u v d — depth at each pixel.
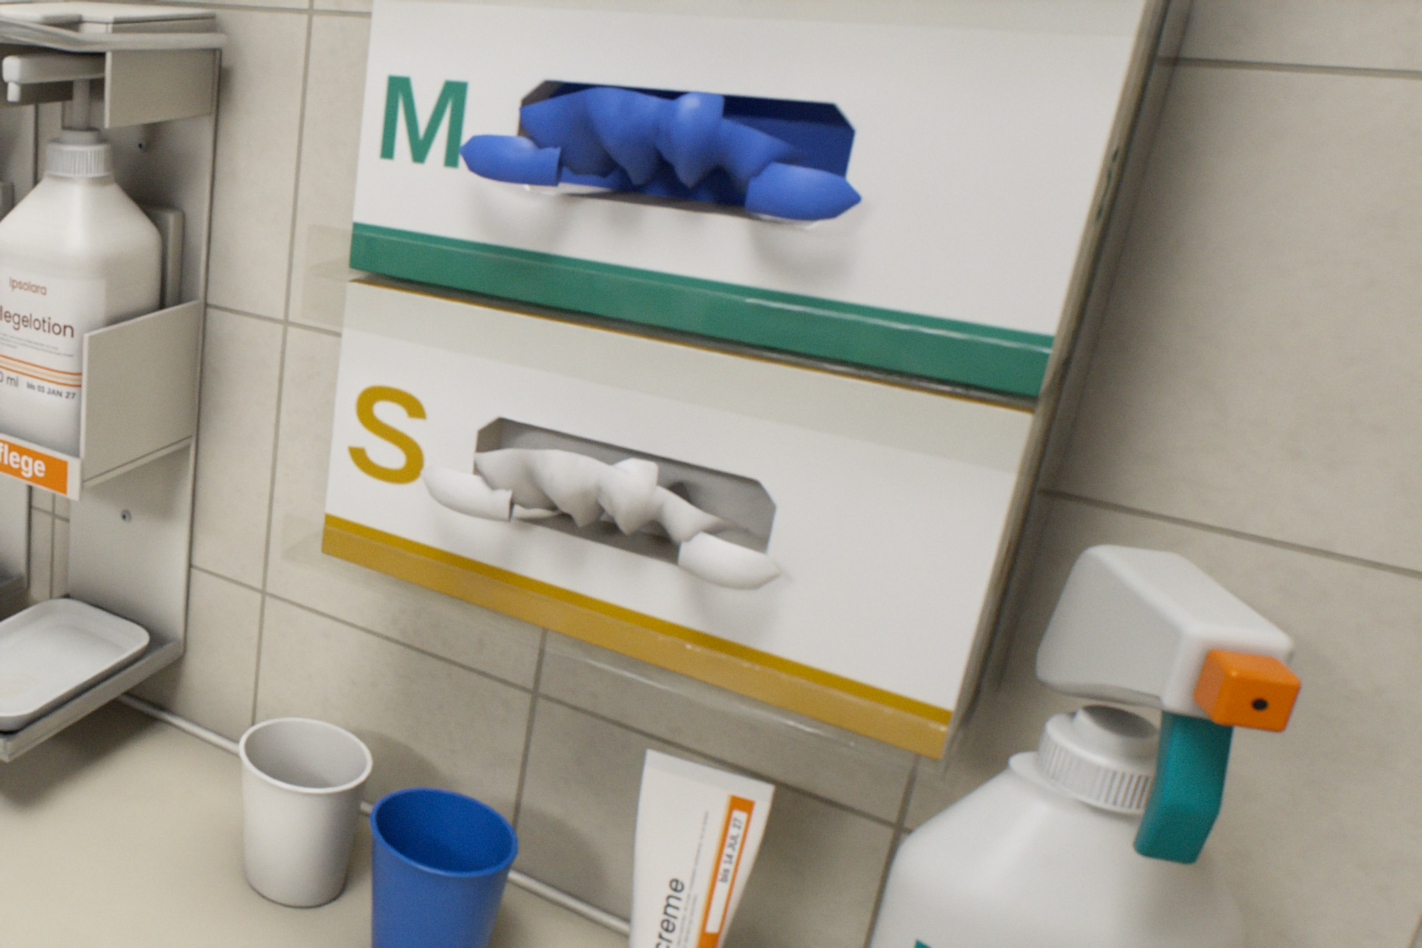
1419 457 0.426
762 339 0.473
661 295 0.492
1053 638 0.435
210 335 0.725
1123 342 0.469
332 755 0.676
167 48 0.631
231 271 0.707
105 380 0.671
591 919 0.648
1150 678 0.376
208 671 0.781
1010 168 0.416
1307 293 0.435
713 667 0.511
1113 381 0.473
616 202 0.495
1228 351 0.451
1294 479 0.447
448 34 0.522
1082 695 0.419
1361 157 0.419
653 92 0.500
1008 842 0.422
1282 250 0.436
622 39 0.481
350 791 0.630
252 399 0.717
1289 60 0.425
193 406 0.735
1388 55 0.411
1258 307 0.443
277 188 0.677
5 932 0.634
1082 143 0.403
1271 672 0.347
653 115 0.462
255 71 0.670
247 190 0.689
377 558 0.598
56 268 0.664
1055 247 0.413
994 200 0.420
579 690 0.632
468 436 0.555
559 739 0.644
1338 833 0.461
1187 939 0.406
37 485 0.694
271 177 0.678
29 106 0.765
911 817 0.549
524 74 0.507
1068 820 0.414
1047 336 0.419
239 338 0.713
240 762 0.768
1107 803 0.407
